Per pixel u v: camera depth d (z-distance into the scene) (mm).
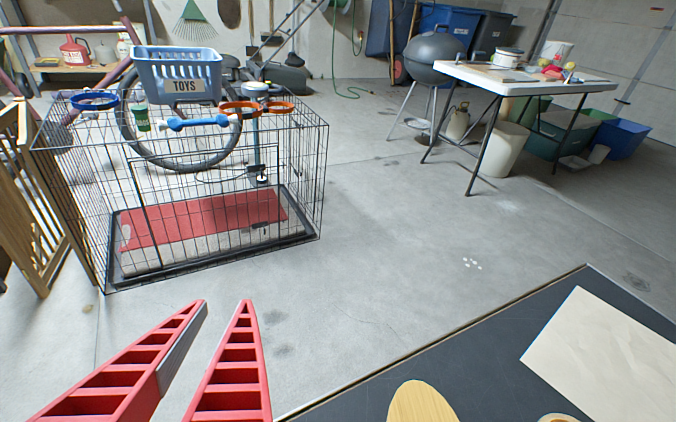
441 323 1291
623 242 1921
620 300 422
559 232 1929
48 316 1121
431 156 2622
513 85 1705
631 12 3690
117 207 1580
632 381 328
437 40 2179
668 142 3632
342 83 4199
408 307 1337
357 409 276
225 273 1371
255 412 103
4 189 1031
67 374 977
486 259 1646
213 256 1356
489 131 1940
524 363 330
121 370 119
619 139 2933
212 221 1554
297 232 1584
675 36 3421
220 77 1267
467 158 2675
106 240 1411
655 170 2954
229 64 2987
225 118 1100
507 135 2229
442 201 2064
